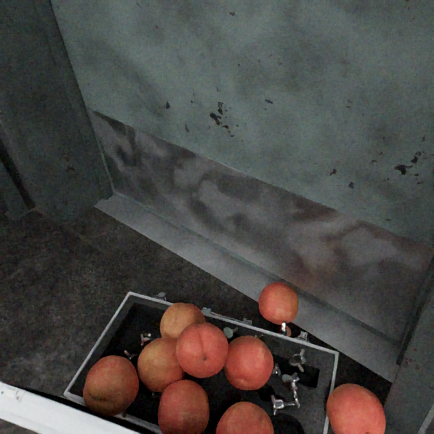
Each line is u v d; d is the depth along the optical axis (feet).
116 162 3.569
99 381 2.068
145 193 3.562
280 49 1.944
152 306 2.793
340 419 2.049
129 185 3.663
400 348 2.647
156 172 3.250
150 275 3.229
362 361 2.611
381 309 2.521
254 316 2.894
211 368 2.131
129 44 2.594
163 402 2.097
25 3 2.788
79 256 3.434
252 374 2.182
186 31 2.243
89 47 2.874
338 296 2.705
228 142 2.527
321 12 1.733
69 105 3.294
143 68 2.639
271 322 2.749
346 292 2.632
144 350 2.298
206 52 2.235
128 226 3.654
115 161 3.570
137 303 2.834
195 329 2.175
